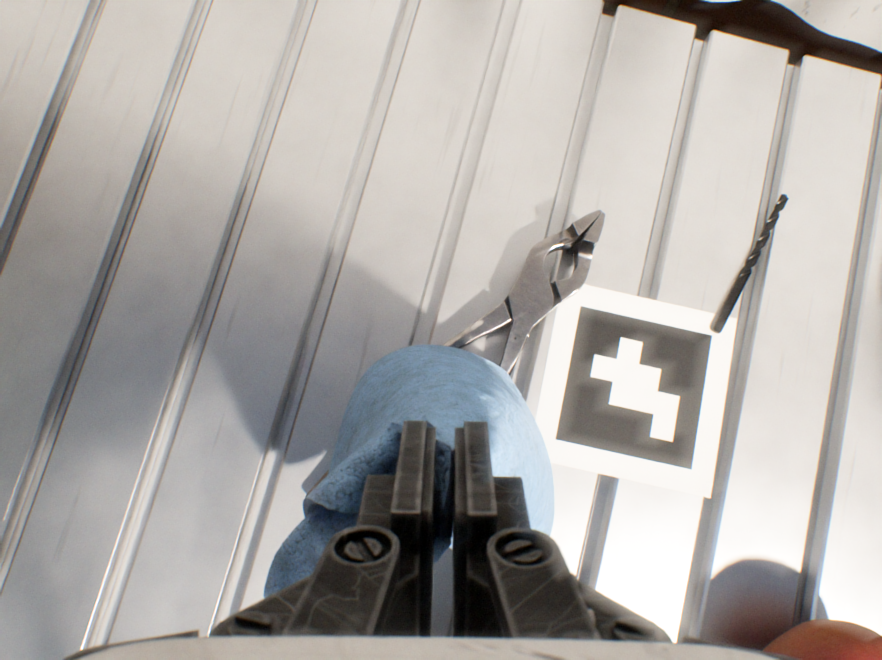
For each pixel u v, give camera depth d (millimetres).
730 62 425
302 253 392
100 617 361
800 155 417
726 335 396
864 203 427
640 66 421
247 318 384
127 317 381
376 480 153
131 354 377
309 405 378
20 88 399
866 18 413
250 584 361
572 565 371
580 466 380
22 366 373
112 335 379
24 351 375
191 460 370
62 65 404
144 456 369
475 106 413
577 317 393
